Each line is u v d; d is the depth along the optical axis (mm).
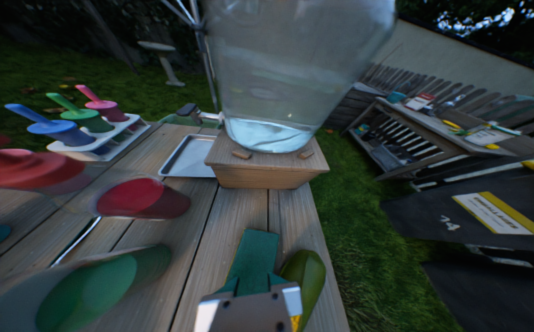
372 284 760
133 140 354
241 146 218
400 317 680
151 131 397
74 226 205
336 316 189
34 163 79
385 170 1297
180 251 208
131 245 202
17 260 170
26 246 181
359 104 1750
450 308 723
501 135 731
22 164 76
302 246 247
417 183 1437
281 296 111
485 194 650
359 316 653
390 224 1078
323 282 183
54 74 1781
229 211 268
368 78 2303
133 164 304
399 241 962
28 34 2284
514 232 573
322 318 185
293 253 236
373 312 674
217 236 232
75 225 206
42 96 1375
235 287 139
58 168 84
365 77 2290
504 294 581
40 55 2108
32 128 217
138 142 355
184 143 365
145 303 165
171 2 2003
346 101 1701
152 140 370
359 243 900
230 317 94
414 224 922
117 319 153
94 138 299
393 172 1211
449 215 763
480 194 664
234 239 234
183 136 407
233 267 185
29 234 189
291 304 119
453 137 873
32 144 938
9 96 1263
